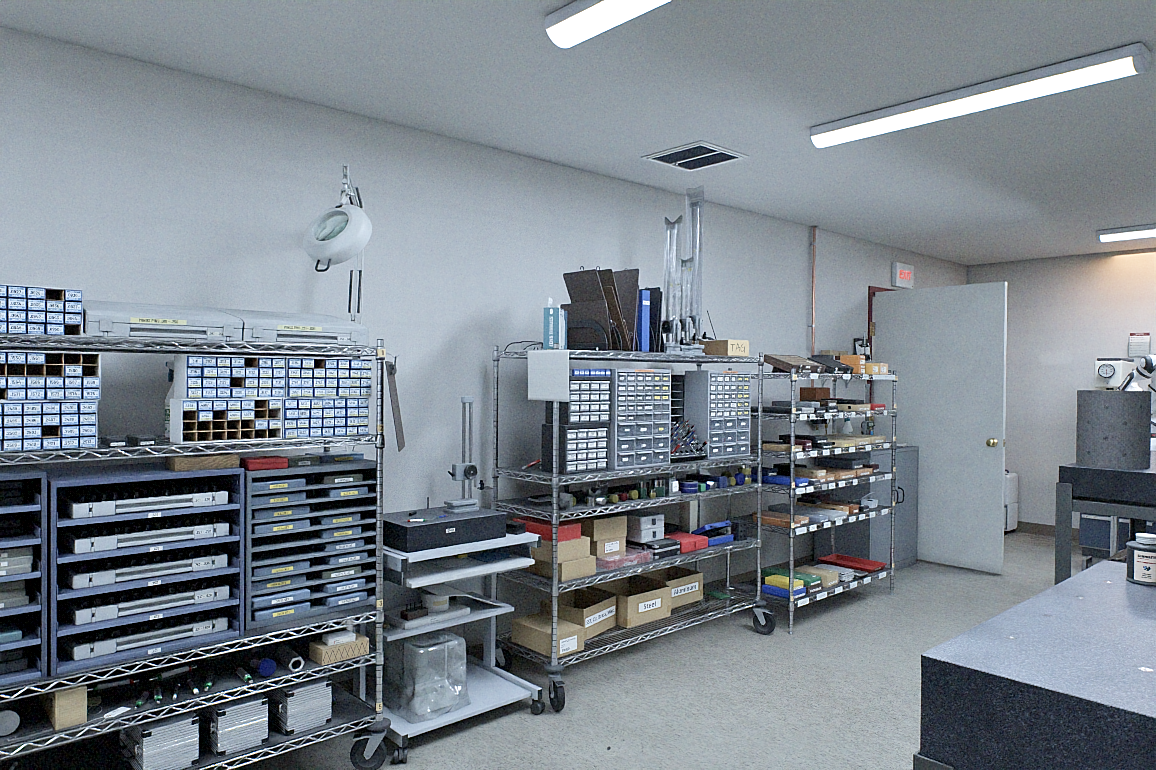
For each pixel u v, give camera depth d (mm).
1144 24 2464
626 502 3650
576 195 4226
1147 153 3856
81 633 2288
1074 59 2723
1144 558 2053
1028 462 7269
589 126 3506
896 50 2672
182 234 2914
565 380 3259
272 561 2610
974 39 2581
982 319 5757
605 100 3176
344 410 2710
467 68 2857
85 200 2705
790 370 4381
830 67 2822
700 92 3079
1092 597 1934
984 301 5746
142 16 2461
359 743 2777
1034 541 6894
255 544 2646
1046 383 7156
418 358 3590
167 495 2403
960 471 5880
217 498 2471
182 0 2354
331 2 2359
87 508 2238
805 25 2489
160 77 2857
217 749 2458
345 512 2781
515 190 3950
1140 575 2059
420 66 2841
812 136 3481
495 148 3855
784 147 3802
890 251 6613
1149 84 2961
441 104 3237
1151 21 2443
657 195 4658
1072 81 2753
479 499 3828
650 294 3847
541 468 3533
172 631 2394
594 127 3520
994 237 6149
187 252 2926
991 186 4535
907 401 6193
